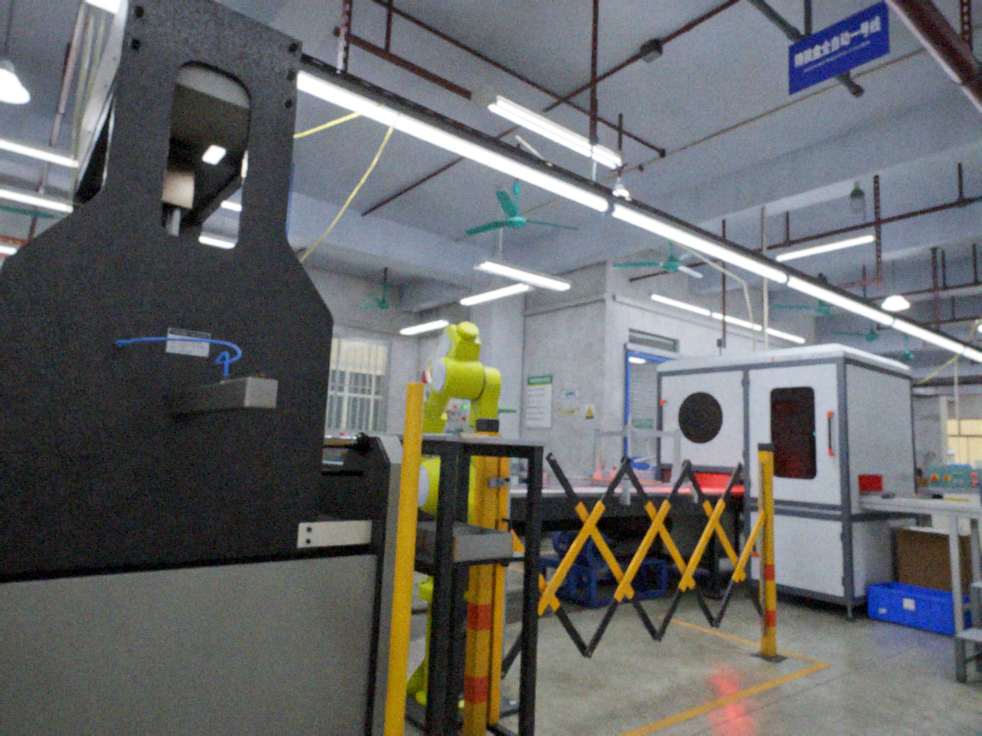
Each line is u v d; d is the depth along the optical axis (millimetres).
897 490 4985
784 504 4759
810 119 4965
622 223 6919
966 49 2389
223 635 1437
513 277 6621
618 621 4000
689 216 6238
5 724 1194
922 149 4699
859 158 5040
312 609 1568
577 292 7935
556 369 8067
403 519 1610
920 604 4217
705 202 6112
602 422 7354
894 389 5111
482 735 2195
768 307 9934
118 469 1377
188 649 1391
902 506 4335
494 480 2302
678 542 5778
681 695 2803
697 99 4751
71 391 1336
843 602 4369
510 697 2684
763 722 2561
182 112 1669
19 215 7487
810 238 6119
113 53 1583
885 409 4968
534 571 1905
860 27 2760
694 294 8696
